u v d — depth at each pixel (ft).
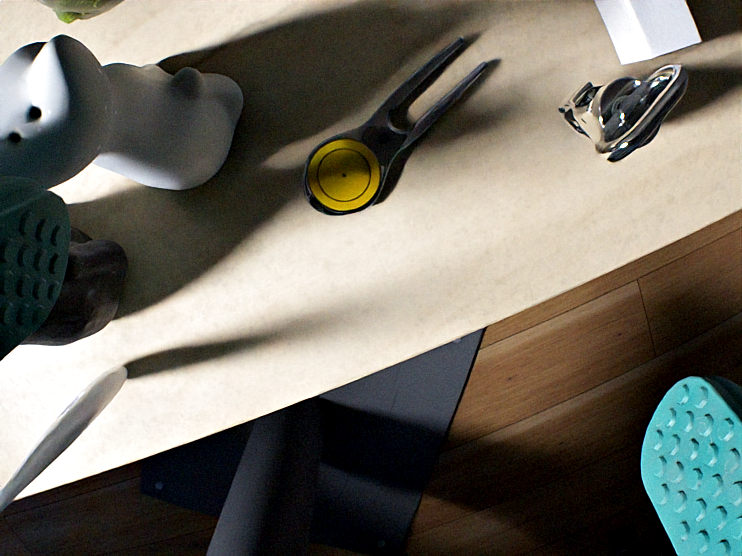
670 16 0.511
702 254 3.609
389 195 0.649
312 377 0.707
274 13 0.593
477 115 0.624
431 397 3.828
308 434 3.393
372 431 3.897
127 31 0.594
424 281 0.675
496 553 4.267
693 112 0.617
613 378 3.851
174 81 0.501
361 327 0.690
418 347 0.697
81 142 0.328
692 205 0.649
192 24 0.594
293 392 0.713
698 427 0.221
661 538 4.289
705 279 3.658
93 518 4.217
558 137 0.630
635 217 0.654
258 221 0.656
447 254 0.667
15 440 0.743
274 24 0.596
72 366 0.707
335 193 0.634
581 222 0.656
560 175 0.642
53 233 0.220
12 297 0.197
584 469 4.055
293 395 0.714
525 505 4.135
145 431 0.731
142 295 0.680
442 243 0.663
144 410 0.722
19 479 0.435
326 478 4.003
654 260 3.622
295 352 0.699
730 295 3.690
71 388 0.716
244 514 2.494
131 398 0.718
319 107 0.623
